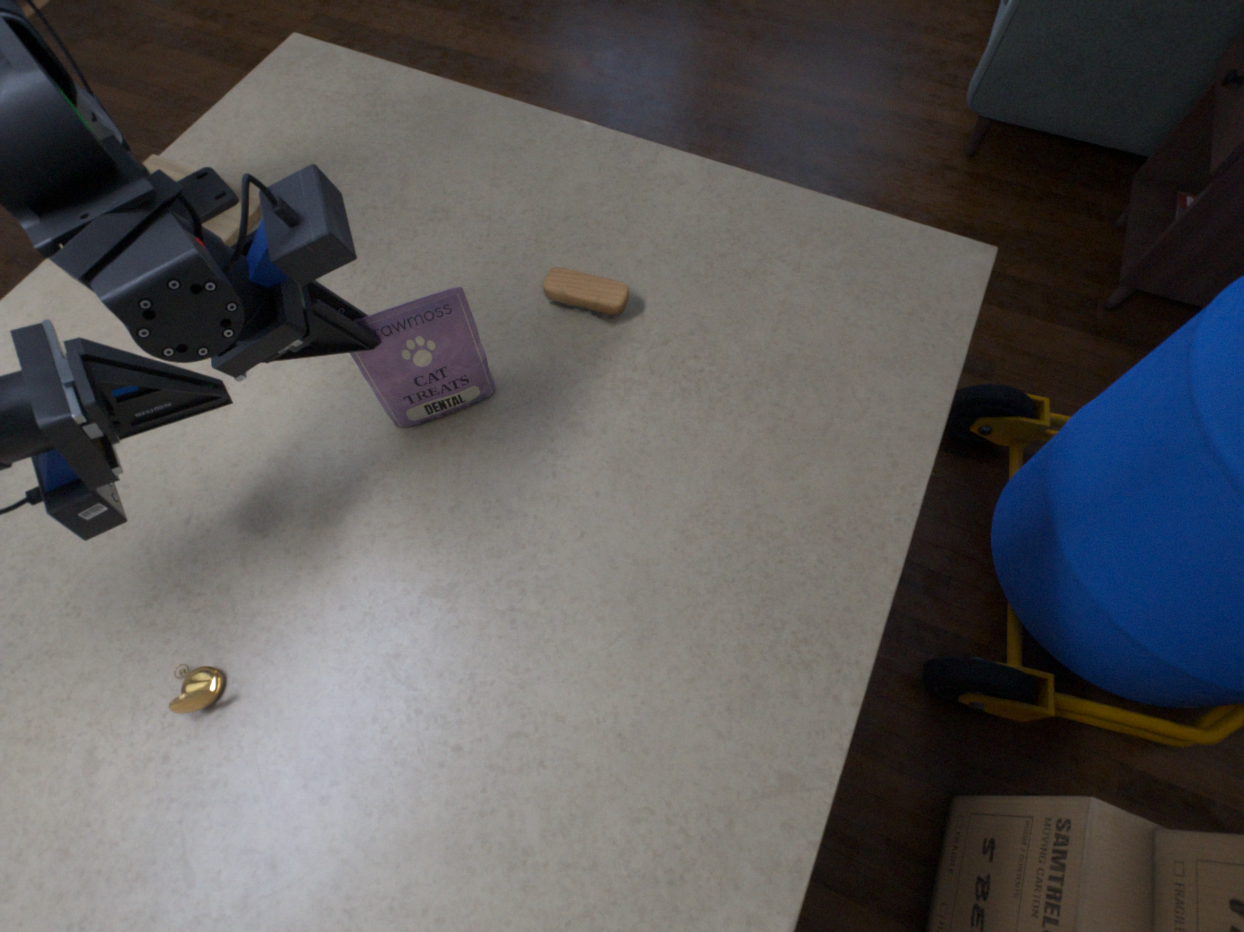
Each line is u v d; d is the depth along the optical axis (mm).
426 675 590
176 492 673
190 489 675
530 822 538
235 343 508
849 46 2146
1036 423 1368
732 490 663
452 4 2288
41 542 653
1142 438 896
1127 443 924
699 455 680
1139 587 940
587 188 850
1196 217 1373
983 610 1347
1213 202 1337
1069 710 1150
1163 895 770
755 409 703
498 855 529
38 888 525
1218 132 1327
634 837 532
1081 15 1498
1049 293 1694
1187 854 756
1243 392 750
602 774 553
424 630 608
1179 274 1487
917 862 1158
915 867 1155
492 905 514
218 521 659
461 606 617
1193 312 1660
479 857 528
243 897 519
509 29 2220
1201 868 733
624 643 599
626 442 689
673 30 2201
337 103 932
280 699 584
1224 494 783
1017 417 1377
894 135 1960
